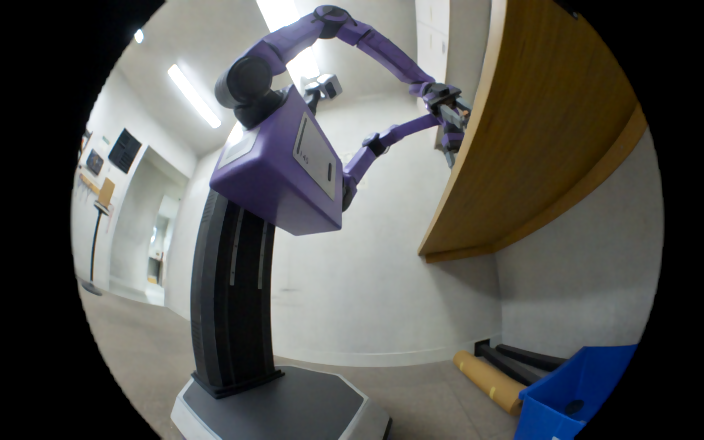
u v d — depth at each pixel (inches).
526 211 22.20
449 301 40.58
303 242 52.38
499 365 21.25
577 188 13.37
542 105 6.24
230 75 6.97
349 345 40.18
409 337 38.96
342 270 47.74
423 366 33.75
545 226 22.42
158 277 133.61
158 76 23.31
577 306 12.40
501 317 35.97
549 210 20.45
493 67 5.41
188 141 72.02
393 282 44.68
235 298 12.40
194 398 4.29
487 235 33.34
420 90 16.22
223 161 10.49
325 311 44.30
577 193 13.51
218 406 5.09
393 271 45.69
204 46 27.92
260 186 11.41
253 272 15.28
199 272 10.40
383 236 49.44
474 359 24.09
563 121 6.53
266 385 11.03
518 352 21.67
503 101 7.03
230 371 8.87
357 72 60.85
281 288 48.18
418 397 20.58
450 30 20.78
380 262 47.04
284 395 10.05
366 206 53.44
